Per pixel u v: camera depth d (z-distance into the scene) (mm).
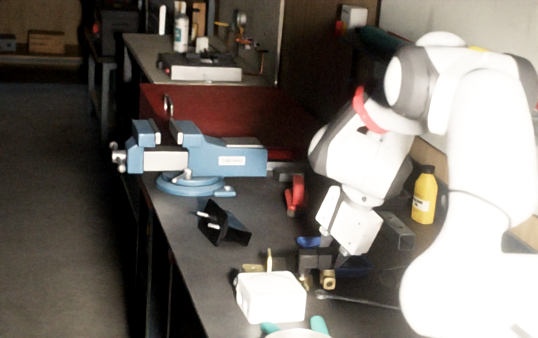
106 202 5204
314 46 3627
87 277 4247
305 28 3737
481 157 1218
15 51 7997
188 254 2159
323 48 3524
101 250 4554
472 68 1332
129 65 5075
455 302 1154
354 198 1835
